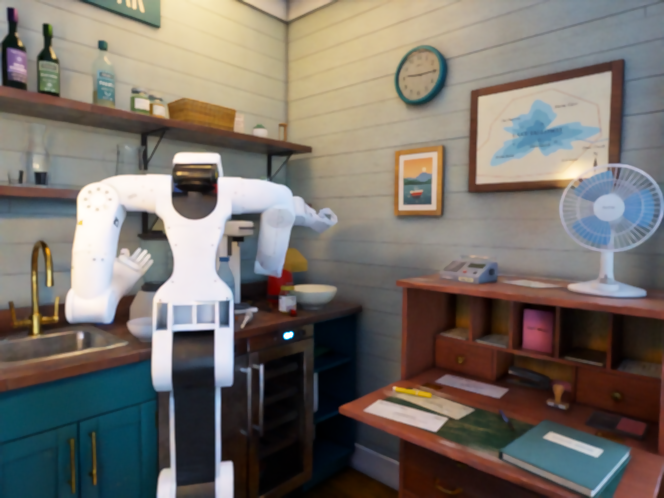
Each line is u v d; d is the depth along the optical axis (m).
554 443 1.142
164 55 2.134
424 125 2.075
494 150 1.833
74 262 1.044
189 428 1.177
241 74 2.467
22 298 1.746
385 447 2.287
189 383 1.126
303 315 2.058
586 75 1.593
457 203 1.973
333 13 2.442
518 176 1.771
